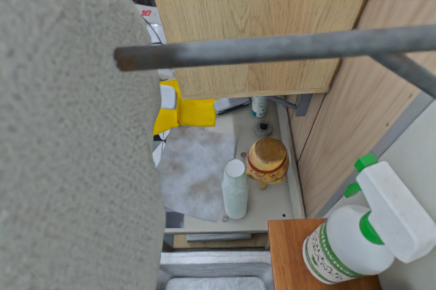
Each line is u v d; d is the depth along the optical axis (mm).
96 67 110
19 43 65
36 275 76
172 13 442
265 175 778
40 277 79
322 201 692
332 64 536
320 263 378
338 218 306
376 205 240
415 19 324
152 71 173
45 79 75
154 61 117
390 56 117
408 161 346
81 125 100
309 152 793
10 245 69
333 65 538
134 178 130
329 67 543
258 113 1151
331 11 440
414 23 326
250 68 545
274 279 440
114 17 120
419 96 317
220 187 1021
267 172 768
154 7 2712
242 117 1185
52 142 84
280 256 457
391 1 369
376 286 423
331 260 337
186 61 117
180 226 957
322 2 427
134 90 140
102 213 112
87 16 104
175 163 1085
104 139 114
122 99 126
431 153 305
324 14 444
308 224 481
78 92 97
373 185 234
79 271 96
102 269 112
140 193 134
